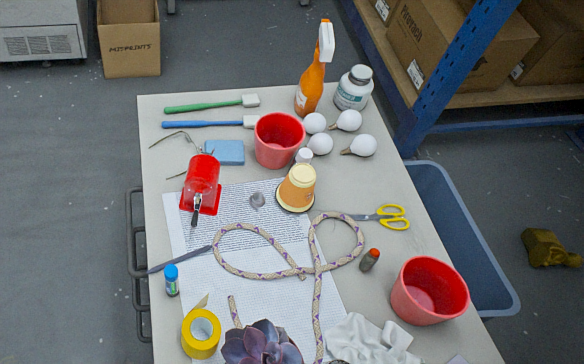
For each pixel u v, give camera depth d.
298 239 1.013
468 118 2.386
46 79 2.531
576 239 2.011
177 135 1.179
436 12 2.009
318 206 1.062
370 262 0.936
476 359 0.882
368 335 0.877
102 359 1.707
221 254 0.991
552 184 2.163
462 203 1.515
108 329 1.767
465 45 1.723
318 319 0.905
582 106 2.430
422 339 0.899
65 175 2.168
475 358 0.883
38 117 2.373
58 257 1.933
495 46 1.921
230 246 1.001
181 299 0.934
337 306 0.931
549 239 1.925
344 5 2.664
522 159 2.241
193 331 0.899
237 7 2.905
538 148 2.279
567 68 2.080
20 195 2.105
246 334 0.754
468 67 1.793
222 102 1.227
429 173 1.628
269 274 0.950
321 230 1.027
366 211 1.056
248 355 0.756
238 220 1.038
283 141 1.144
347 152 1.139
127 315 1.797
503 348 1.755
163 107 1.234
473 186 2.152
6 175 2.167
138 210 2.062
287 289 0.949
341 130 1.192
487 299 1.429
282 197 1.031
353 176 1.110
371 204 1.067
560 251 1.884
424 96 1.972
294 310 0.925
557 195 2.131
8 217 2.040
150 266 0.975
